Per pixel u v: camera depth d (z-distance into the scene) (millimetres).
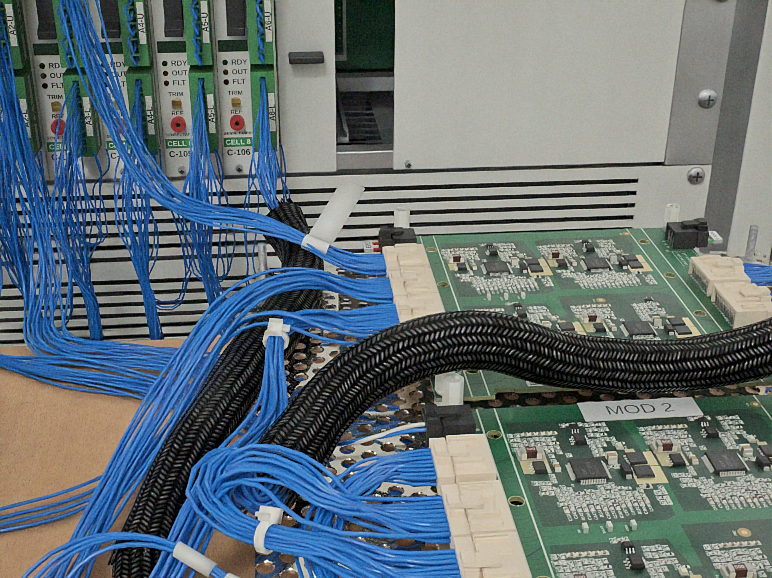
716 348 357
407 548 316
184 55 544
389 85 717
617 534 301
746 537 301
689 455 336
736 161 605
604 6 555
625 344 356
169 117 558
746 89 586
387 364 341
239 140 567
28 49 535
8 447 421
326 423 335
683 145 594
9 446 422
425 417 340
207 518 300
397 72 559
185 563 292
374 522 327
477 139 580
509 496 317
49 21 524
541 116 578
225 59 547
